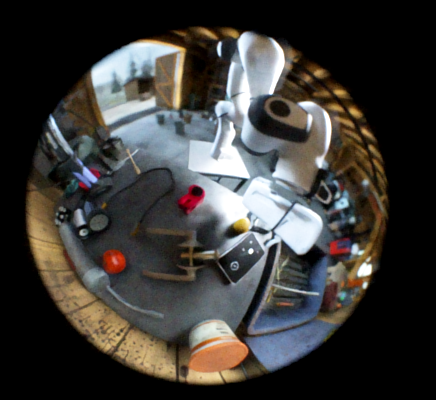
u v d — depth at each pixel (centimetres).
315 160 8.2
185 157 162.5
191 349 5.9
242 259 22.7
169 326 11.8
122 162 28.3
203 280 20.1
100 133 27.7
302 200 208.5
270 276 23.3
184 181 32.0
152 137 177.5
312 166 8.7
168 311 14.2
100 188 20.4
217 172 57.6
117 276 14.7
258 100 7.6
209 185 33.5
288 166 11.5
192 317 14.5
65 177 18.3
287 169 11.7
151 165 32.2
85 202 18.3
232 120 37.0
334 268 45.9
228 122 42.5
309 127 6.3
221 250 24.7
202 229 26.3
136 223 20.8
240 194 150.9
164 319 12.7
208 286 19.6
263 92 11.4
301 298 30.8
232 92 23.5
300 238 10.7
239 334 18.9
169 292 16.9
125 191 25.3
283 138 9.3
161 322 11.9
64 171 16.1
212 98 329.0
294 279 37.3
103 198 22.1
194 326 12.9
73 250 8.8
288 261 42.5
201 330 10.9
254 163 209.8
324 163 250.7
